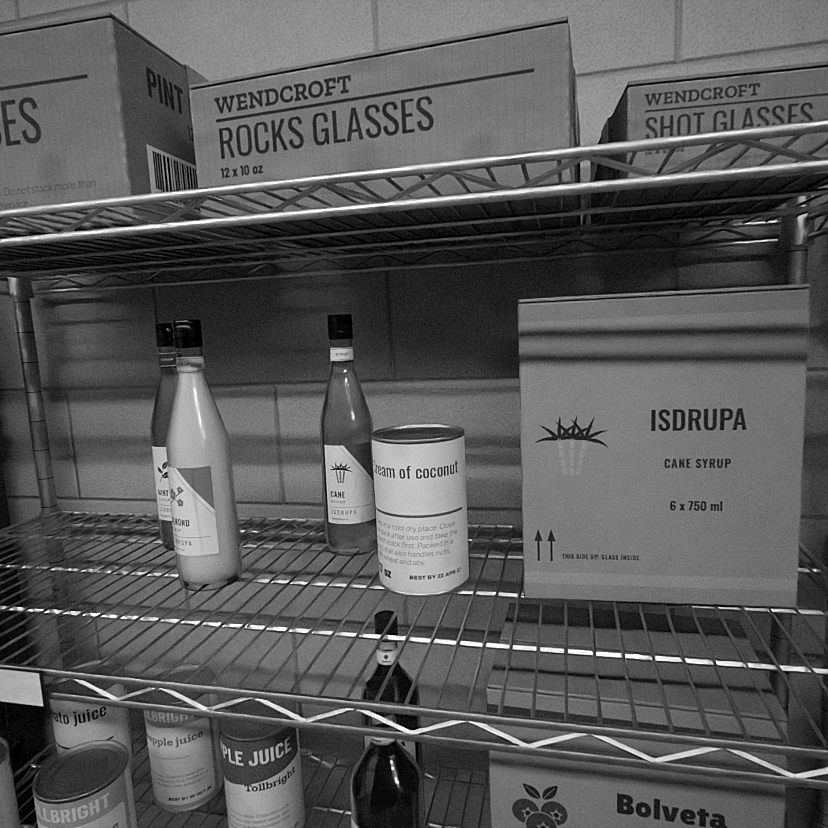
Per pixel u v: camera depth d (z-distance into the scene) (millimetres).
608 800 671
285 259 935
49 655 1209
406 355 952
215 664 1121
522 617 842
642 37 814
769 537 617
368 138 560
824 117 520
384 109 552
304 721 518
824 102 518
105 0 980
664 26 806
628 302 608
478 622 990
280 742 840
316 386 995
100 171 601
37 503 1160
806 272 766
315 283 969
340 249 860
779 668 522
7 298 1107
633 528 640
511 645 578
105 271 1010
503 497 950
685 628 792
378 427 980
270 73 578
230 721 866
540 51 509
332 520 818
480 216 659
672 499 628
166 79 660
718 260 832
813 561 744
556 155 406
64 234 500
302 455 1019
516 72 517
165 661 1146
